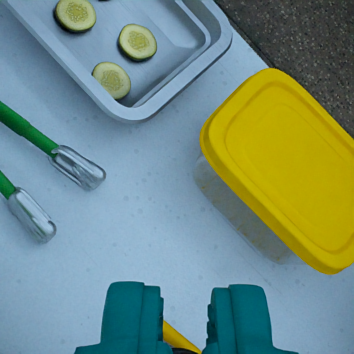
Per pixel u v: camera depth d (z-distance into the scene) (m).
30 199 0.517
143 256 0.572
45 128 0.574
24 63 0.586
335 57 1.800
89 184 0.558
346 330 0.631
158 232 0.585
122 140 0.600
